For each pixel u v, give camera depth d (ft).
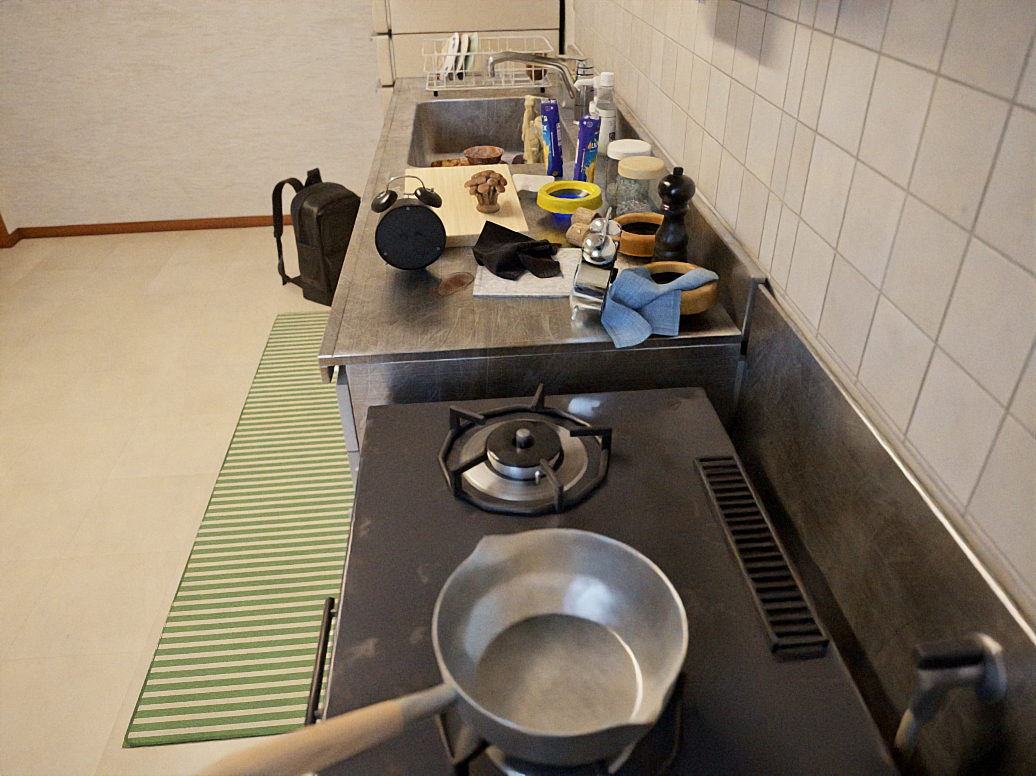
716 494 2.751
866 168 2.489
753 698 2.100
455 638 2.019
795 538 3.112
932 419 2.205
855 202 2.574
